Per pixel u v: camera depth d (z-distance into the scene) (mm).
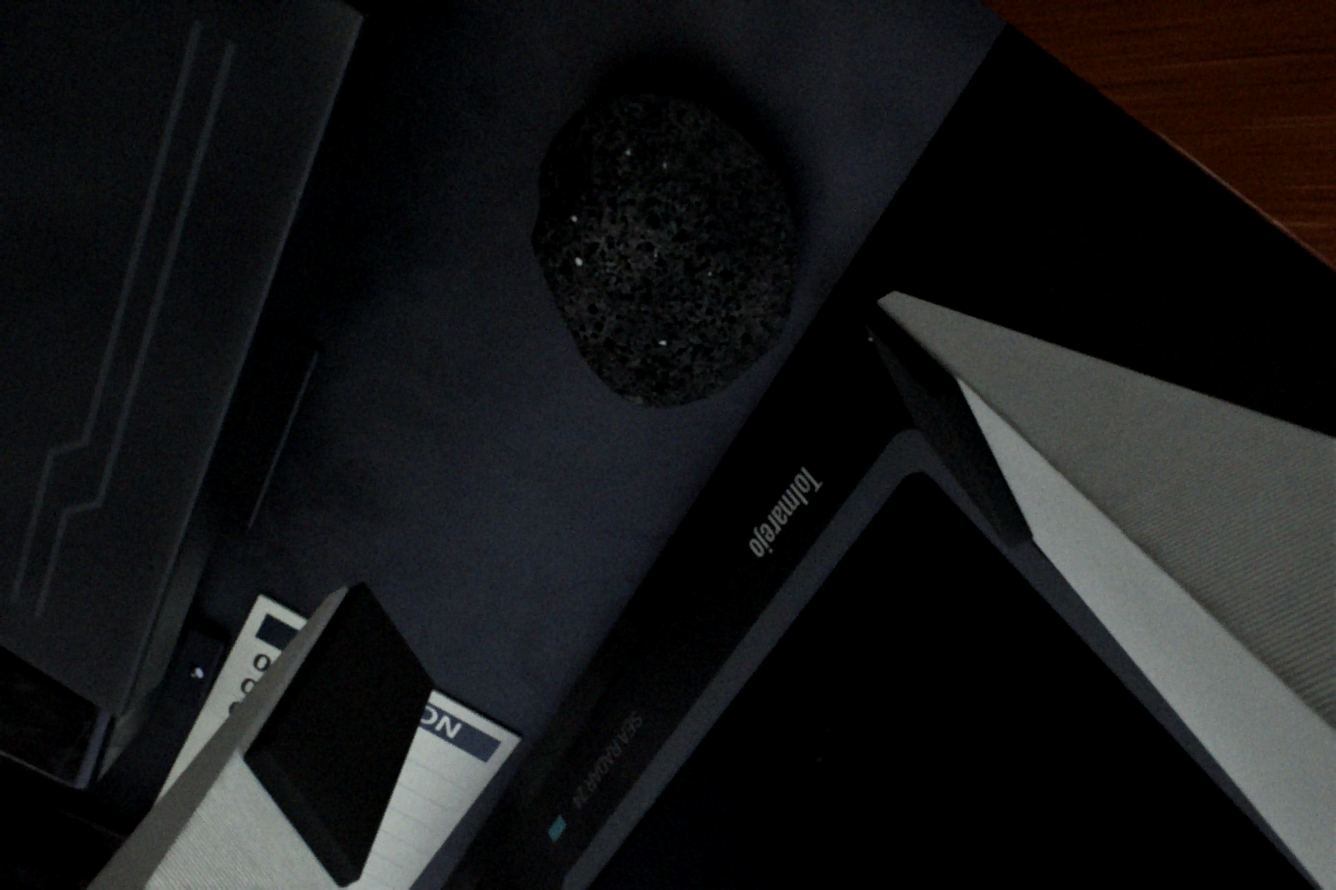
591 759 383
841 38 294
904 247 311
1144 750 259
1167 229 264
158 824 83
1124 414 62
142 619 322
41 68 254
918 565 295
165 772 477
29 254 277
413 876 482
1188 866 254
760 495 325
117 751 416
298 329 362
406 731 111
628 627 396
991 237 294
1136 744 260
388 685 113
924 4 287
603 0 299
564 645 409
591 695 411
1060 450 62
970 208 297
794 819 330
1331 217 221
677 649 352
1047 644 273
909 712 301
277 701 97
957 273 301
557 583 396
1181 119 237
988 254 295
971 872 292
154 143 255
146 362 282
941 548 290
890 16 290
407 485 385
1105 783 266
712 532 339
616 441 364
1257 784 52
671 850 365
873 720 308
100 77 251
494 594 402
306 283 282
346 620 111
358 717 104
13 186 270
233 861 82
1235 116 230
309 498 394
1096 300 276
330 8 231
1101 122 272
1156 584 51
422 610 411
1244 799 242
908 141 304
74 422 297
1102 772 266
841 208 316
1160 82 239
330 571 409
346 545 402
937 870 298
